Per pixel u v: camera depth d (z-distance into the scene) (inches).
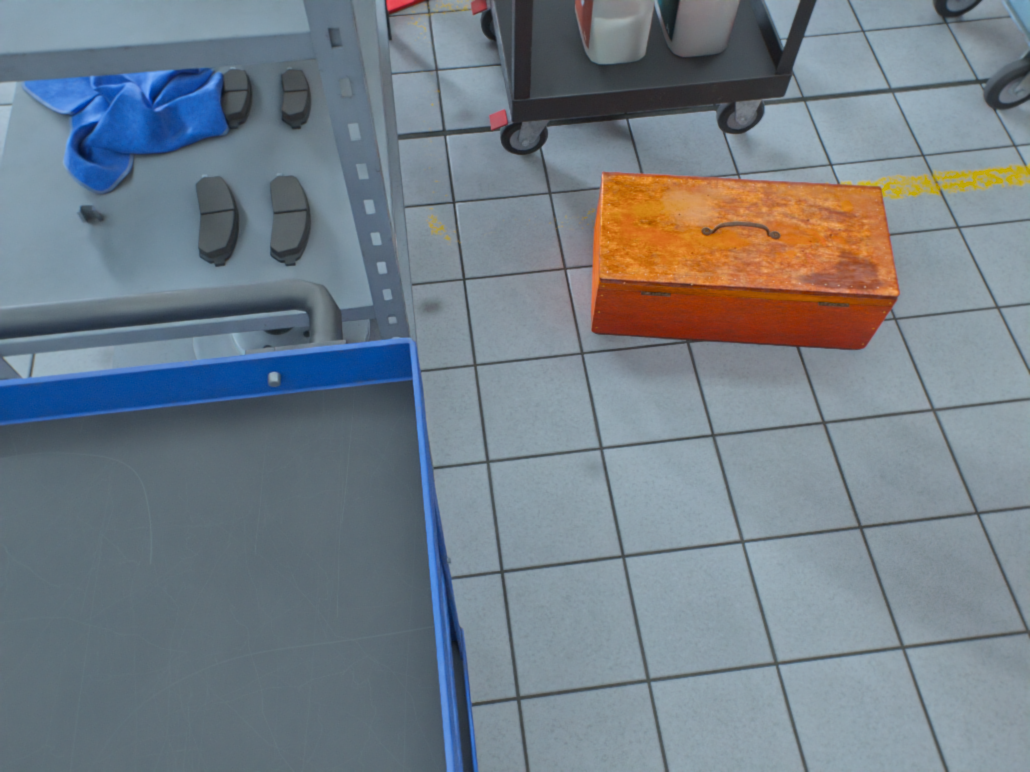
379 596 20.59
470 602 54.56
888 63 78.62
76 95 47.23
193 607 20.46
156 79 46.34
